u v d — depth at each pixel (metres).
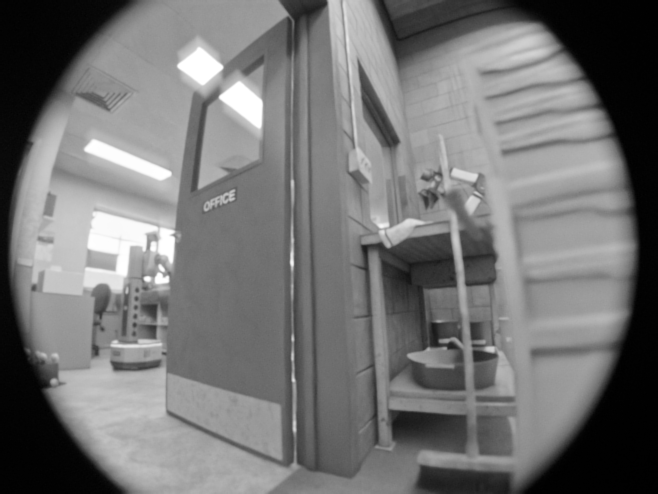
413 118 3.180
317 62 1.226
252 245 1.170
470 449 0.702
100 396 1.571
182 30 1.943
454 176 1.568
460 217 0.508
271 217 1.129
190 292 1.401
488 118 0.485
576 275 0.336
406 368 1.491
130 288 2.606
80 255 3.908
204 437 1.129
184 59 2.150
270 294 1.060
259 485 0.788
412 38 3.375
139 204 4.895
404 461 0.908
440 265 1.646
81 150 3.356
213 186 1.434
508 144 0.459
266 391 0.992
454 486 0.721
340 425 0.874
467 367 0.798
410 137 3.158
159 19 1.806
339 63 1.302
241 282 1.173
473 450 0.697
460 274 0.914
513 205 0.389
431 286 2.013
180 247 1.541
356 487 0.772
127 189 4.648
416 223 1.084
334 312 0.959
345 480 0.814
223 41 2.095
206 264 1.353
